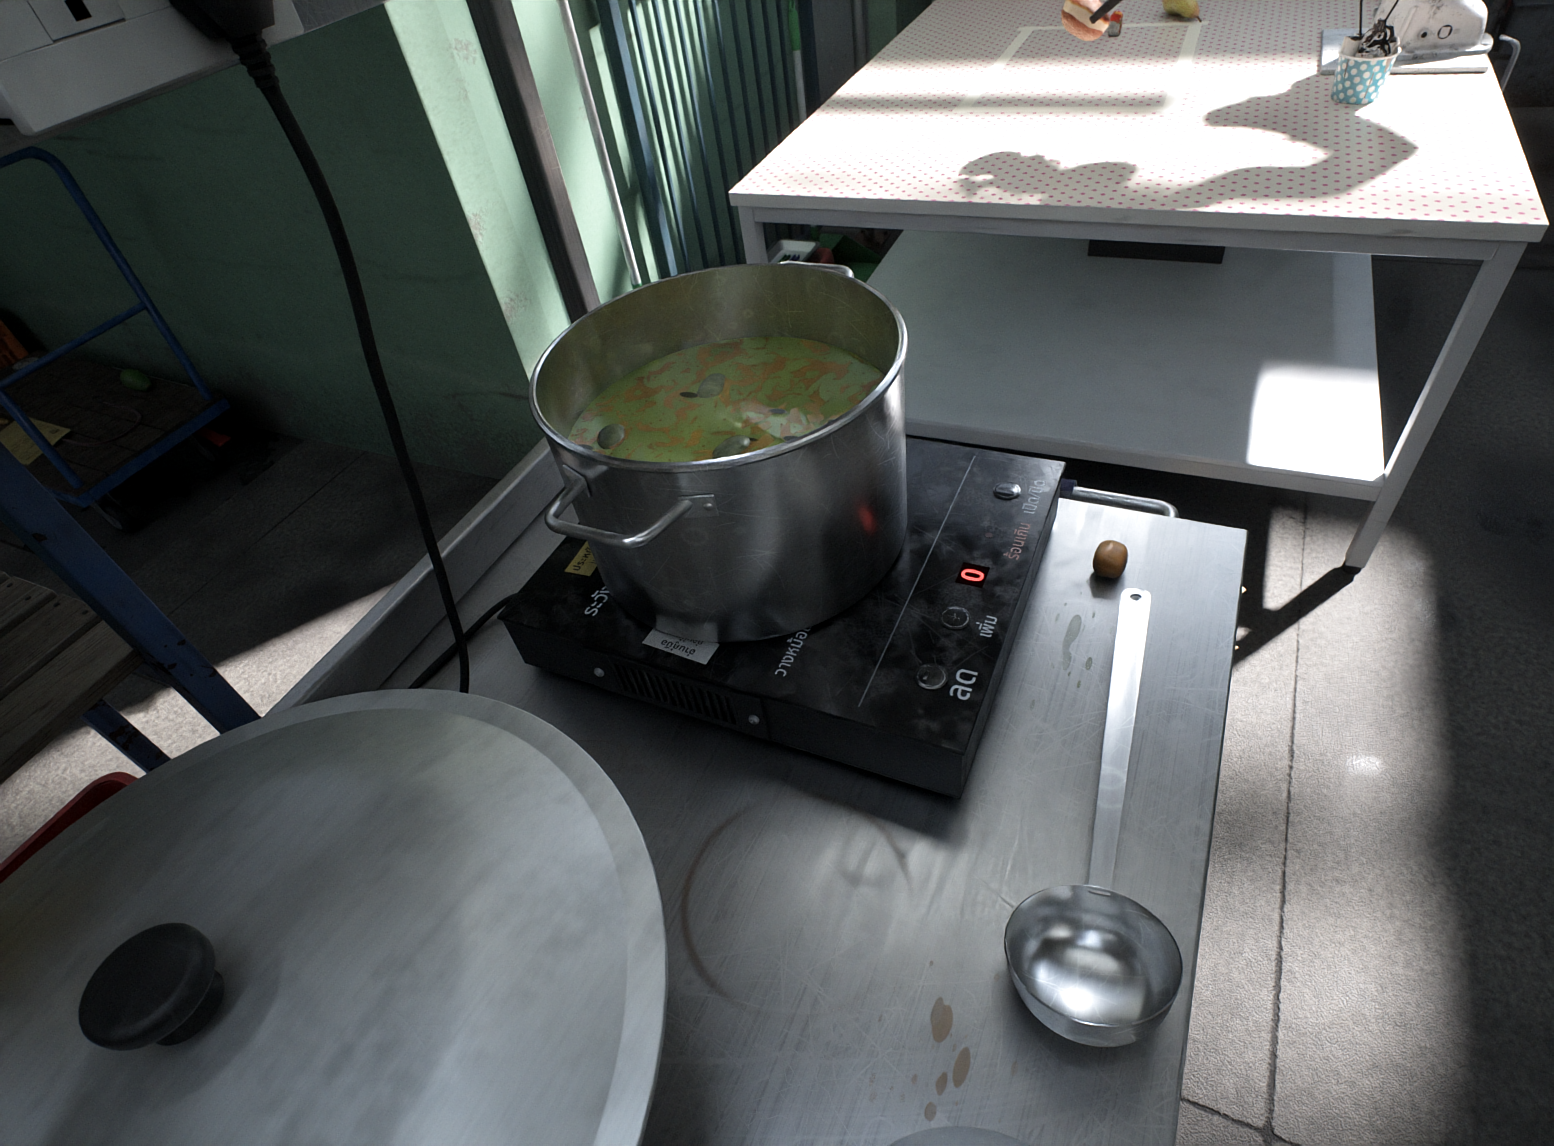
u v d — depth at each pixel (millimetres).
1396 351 2188
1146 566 693
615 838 350
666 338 688
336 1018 286
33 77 275
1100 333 2002
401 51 1492
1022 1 2374
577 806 361
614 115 2032
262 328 2267
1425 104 1524
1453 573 1661
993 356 1990
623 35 1909
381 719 406
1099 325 2027
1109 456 1727
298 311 2147
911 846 548
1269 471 1610
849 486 535
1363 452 1599
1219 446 1663
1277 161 1435
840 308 645
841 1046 471
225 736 418
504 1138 268
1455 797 1347
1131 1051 451
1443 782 1367
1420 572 1673
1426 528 1751
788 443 487
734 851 562
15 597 691
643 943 318
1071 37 2078
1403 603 1625
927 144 1695
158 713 1838
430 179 1667
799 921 523
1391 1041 1127
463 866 327
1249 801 1386
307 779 365
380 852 332
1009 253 2344
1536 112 3092
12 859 840
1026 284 2210
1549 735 1400
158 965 276
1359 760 1412
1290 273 2083
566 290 795
